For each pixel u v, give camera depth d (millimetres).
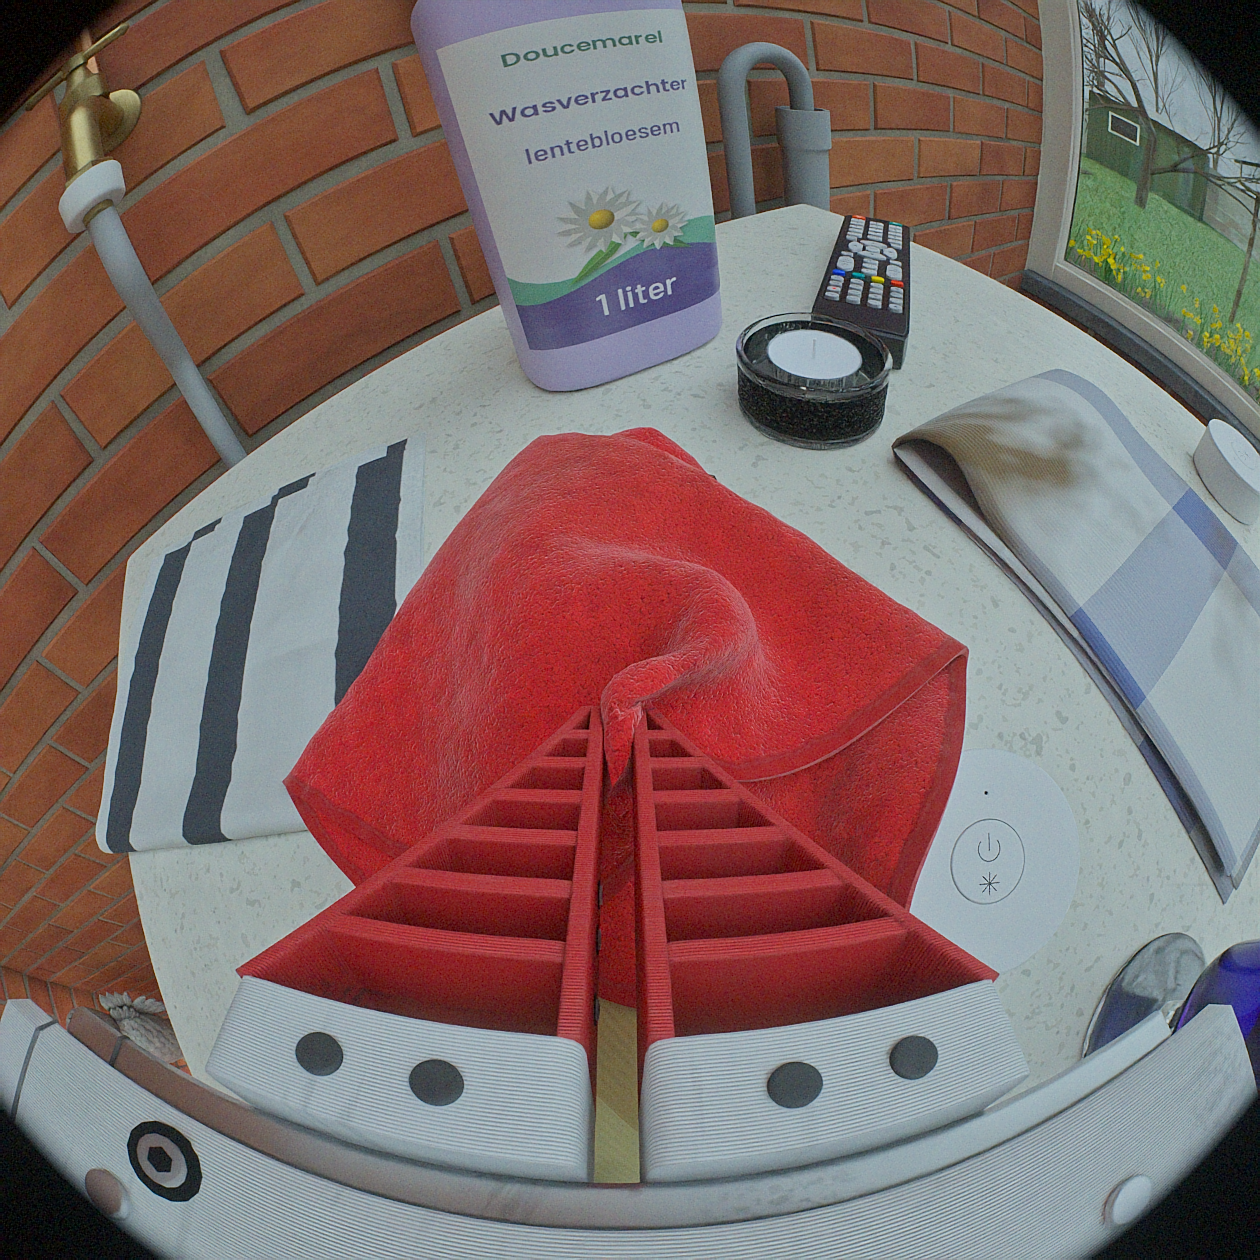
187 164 175
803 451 208
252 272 260
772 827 65
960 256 650
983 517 171
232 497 267
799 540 151
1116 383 212
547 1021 51
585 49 121
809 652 143
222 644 200
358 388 300
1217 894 83
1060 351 230
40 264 138
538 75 126
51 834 378
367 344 352
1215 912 80
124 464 279
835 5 263
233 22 108
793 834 63
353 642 187
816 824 127
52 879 404
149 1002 577
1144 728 120
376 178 265
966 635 155
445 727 145
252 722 175
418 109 240
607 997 104
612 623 127
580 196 172
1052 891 90
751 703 129
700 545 154
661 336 238
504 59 117
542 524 145
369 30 172
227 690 186
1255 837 82
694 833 64
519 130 143
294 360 325
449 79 122
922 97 389
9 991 326
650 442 168
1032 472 169
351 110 216
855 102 374
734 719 123
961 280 281
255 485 267
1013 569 159
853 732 127
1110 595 143
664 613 124
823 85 347
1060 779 125
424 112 244
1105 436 173
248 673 188
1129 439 174
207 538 244
